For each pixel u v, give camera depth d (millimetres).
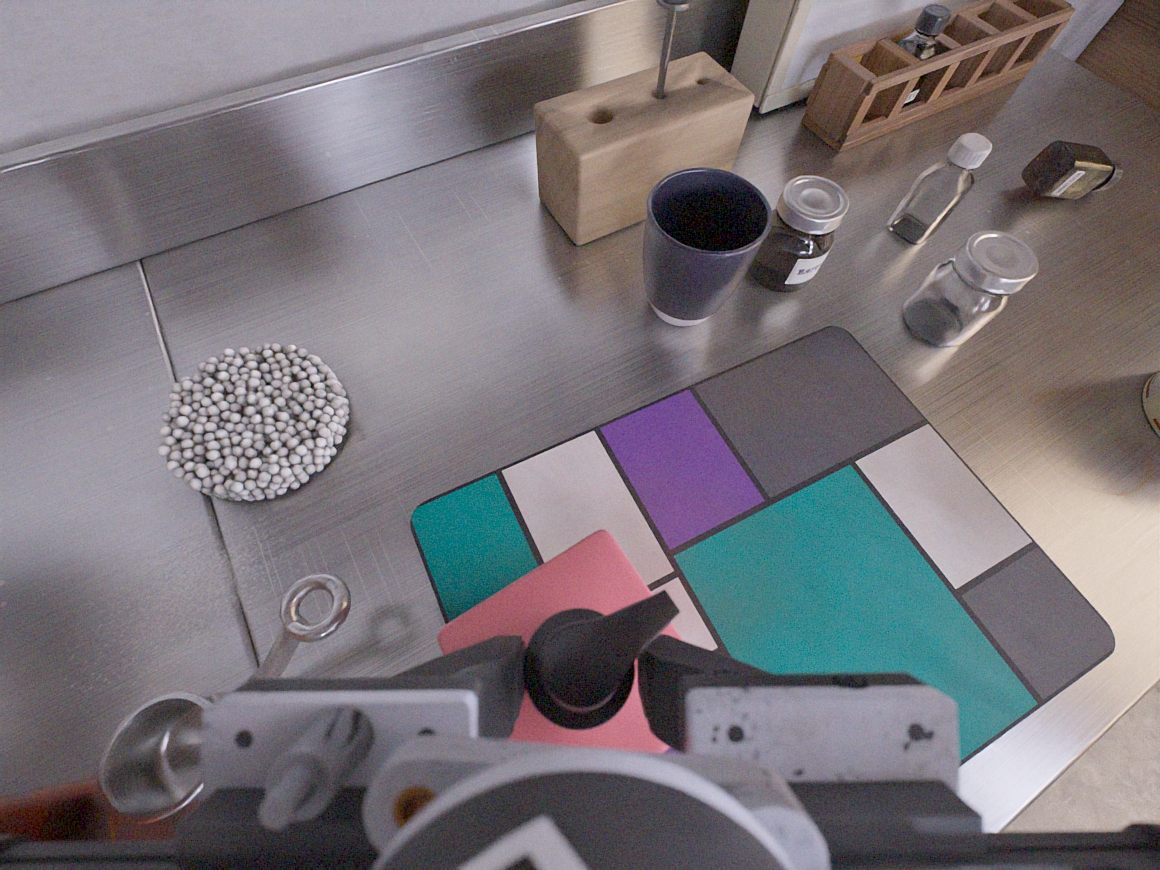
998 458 362
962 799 73
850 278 433
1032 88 567
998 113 544
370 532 323
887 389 381
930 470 353
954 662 298
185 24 344
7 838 72
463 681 86
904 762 78
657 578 314
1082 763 1051
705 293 346
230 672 286
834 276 433
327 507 329
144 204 384
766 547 325
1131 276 445
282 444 322
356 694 81
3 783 260
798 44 476
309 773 65
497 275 421
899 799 73
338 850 69
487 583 309
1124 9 971
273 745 77
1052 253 454
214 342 382
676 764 63
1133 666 304
